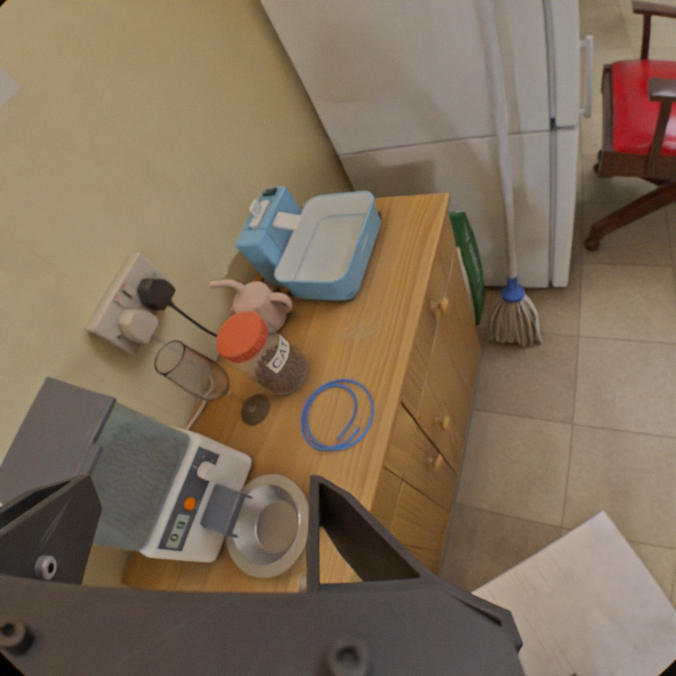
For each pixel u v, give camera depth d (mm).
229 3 769
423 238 757
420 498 822
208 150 772
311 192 1100
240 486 619
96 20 538
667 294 1236
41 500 98
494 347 1393
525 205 1099
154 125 659
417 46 806
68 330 566
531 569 550
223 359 803
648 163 1001
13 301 495
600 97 1788
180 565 612
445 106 913
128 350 622
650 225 1376
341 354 697
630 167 1051
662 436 1052
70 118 533
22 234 497
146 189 661
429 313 772
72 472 393
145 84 633
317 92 980
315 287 723
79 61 529
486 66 799
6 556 73
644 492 1005
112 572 643
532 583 540
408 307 692
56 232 538
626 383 1163
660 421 1073
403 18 762
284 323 787
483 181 1073
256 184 903
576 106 809
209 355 820
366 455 589
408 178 1146
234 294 870
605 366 1213
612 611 481
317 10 794
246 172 871
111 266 619
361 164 1152
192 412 765
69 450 412
